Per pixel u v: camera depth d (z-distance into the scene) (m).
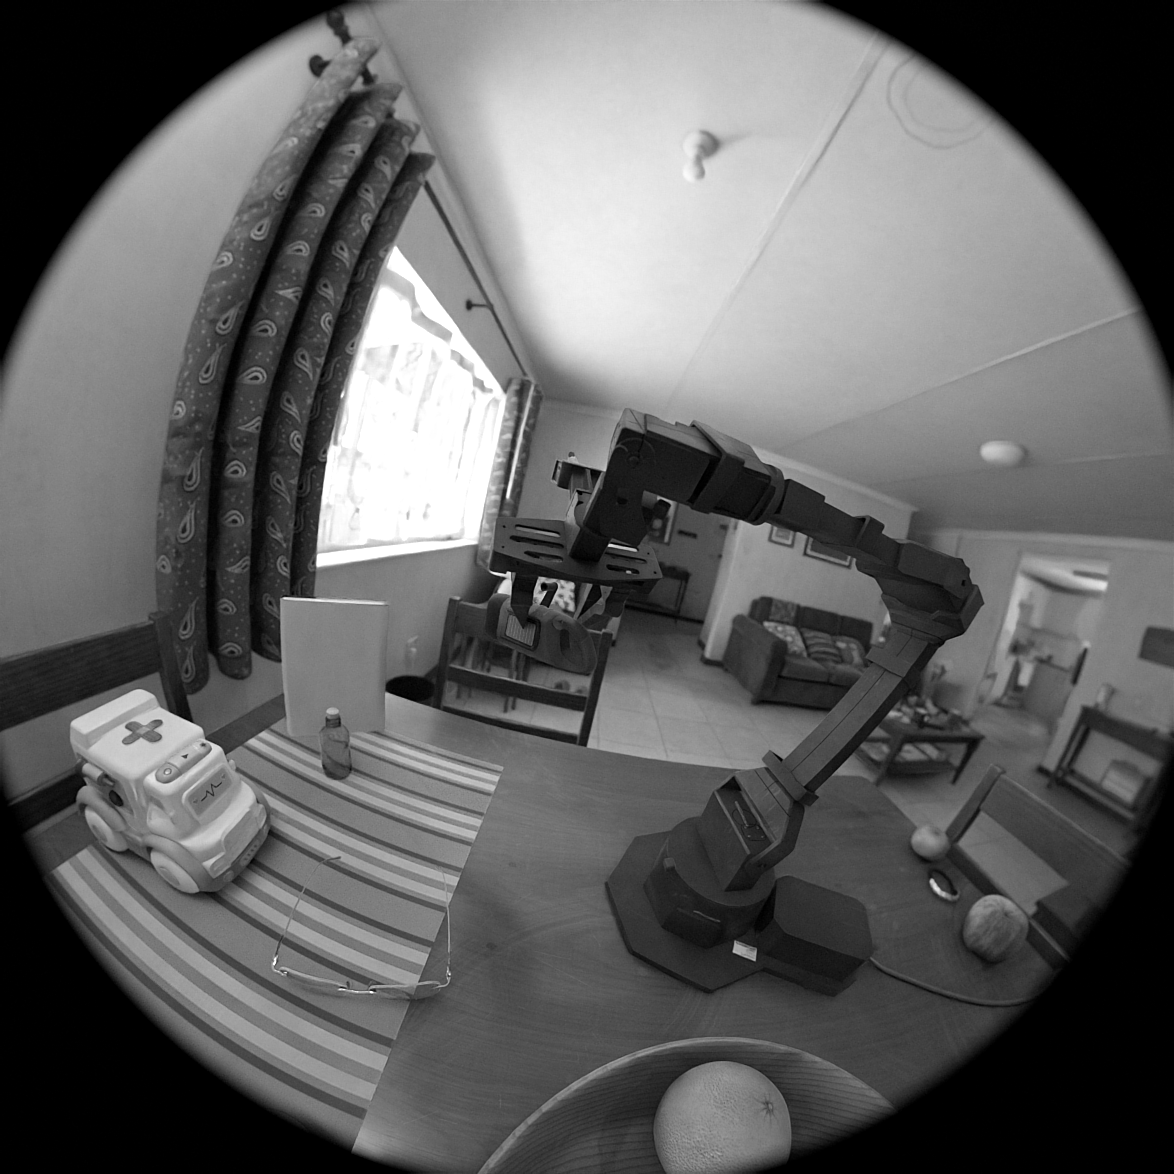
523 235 1.058
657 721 2.139
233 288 0.313
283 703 0.449
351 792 0.344
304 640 0.386
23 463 0.164
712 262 1.025
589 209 0.886
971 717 2.672
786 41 0.238
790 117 0.405
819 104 0.346
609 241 1.037
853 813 0.455
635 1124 0.080
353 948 0.177
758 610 3.172
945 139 0.278
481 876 0.292
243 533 0.474
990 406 1.069
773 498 0.209
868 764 1.663
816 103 0.347
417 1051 0.119
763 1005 0.176
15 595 0.173
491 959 0.207
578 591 3.126
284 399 0.513
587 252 1.122
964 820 0.375
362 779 0.371
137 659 0.277
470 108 0.508
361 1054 0.103
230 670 0.494
